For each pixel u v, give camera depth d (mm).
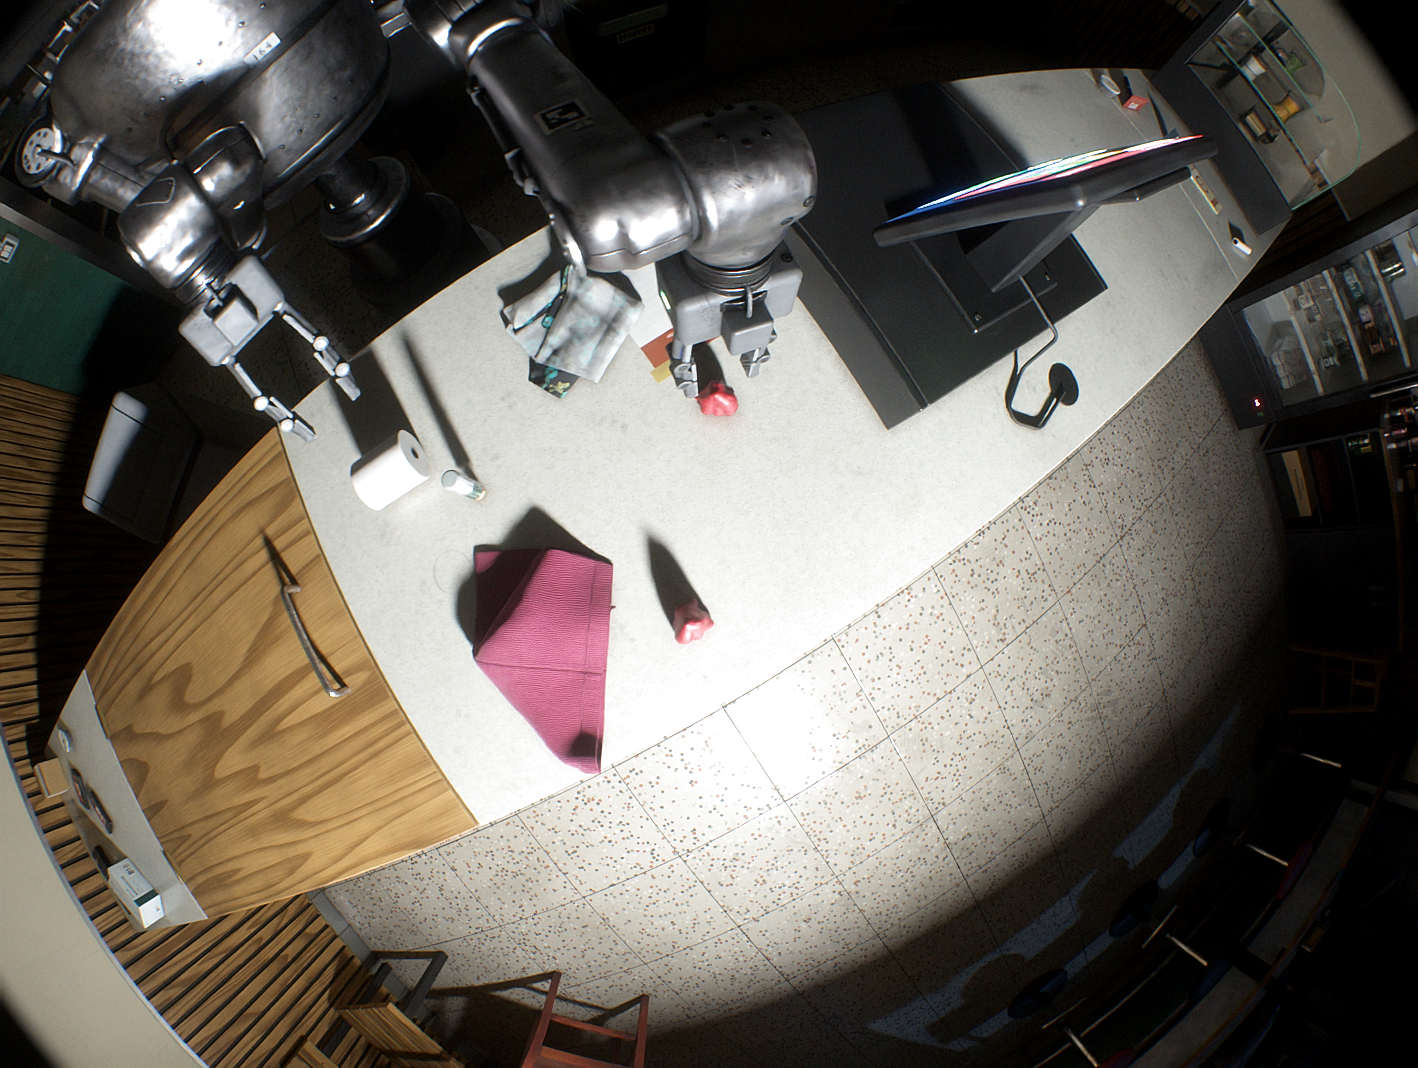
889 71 1648
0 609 557
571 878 1485
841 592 590
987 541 1542
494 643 552
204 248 251
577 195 215
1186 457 1559
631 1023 1443
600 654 577
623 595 590
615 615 589
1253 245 630
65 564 957
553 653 568
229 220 301
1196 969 984
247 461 599
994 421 601
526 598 559
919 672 1521
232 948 863
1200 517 1546
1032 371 605
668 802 1502
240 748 577
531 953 1464
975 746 1507
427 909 1472
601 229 222
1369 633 838
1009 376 604
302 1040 794
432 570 592
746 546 593
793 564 592
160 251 215
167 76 180
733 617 589
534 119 229
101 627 1071
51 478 955
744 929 1473
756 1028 1441
